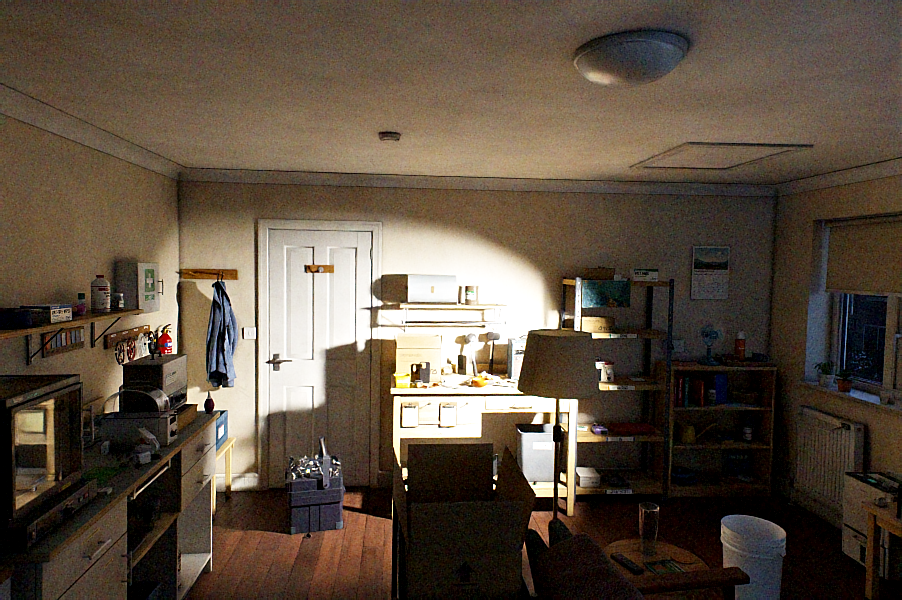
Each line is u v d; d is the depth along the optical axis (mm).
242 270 4392
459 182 4472
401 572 1881
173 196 4232
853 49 1801
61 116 2757
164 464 2775
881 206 3733
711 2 1483
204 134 3112
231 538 3722
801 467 4278
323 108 2531
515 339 4291
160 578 2806
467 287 4359
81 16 1645
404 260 4493
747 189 4674
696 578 2188
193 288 4370
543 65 1945
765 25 1622
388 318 4510
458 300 4548
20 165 2552
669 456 4459
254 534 3777
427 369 4122
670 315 4288
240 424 4461
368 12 1561
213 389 4428
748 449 4796
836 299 4330
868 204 3832
